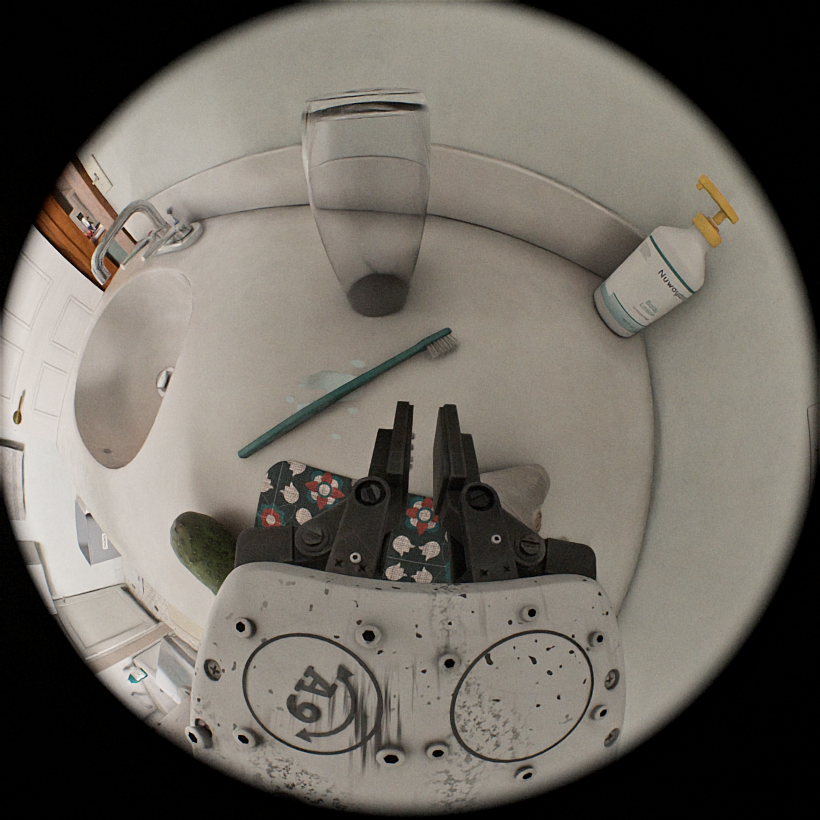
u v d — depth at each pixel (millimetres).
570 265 230
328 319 190
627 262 152
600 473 168
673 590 86
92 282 369
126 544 117
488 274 212
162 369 311
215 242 219
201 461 154
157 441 153
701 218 53
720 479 84
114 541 112
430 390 179
